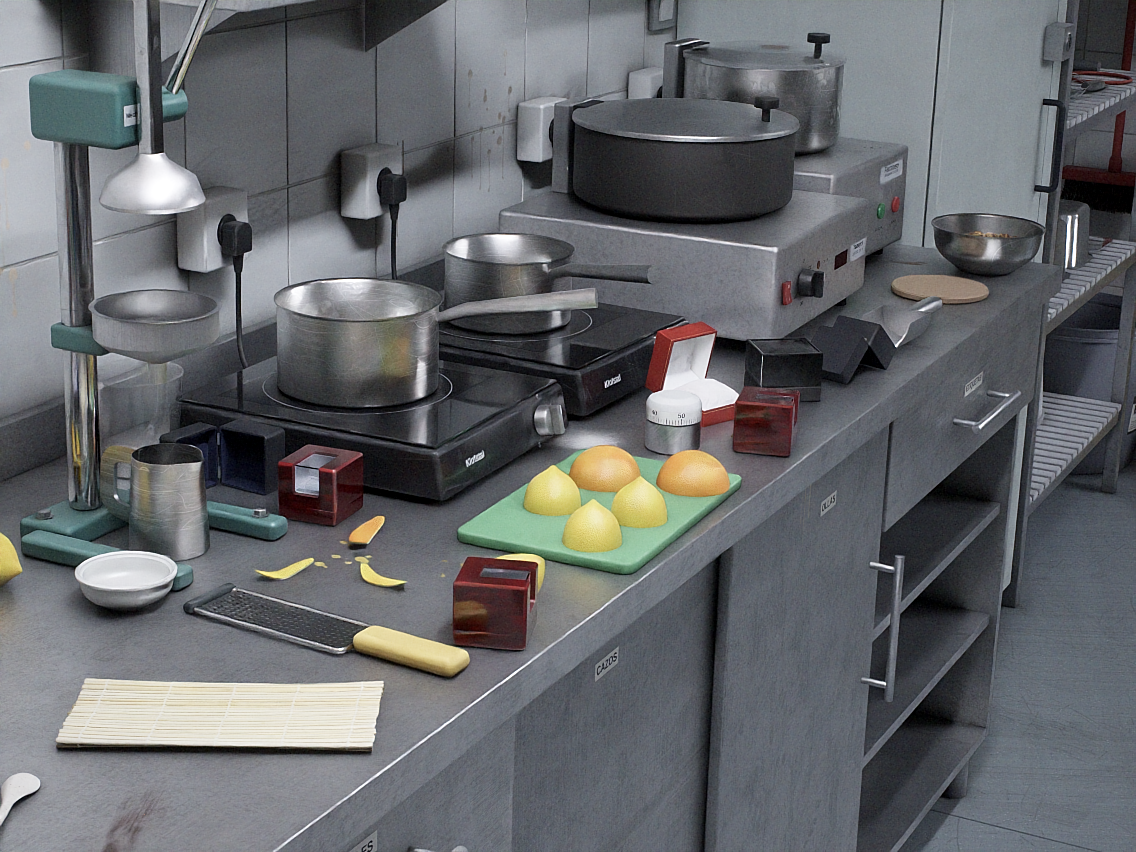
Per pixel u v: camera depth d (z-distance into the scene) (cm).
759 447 239.4
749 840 252.2
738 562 233.6
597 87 337.2
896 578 274.9
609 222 281.8
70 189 199.9
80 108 194.8
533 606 189.2
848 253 296.7
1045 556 465.3
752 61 313.3
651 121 282.6
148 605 192.2
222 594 195.2
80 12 225.9
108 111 193.4
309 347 228.8
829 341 268.8
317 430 224.3
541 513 215.8
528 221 285.9
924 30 340.2
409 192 291.6
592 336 260.3
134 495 203.6
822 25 347.7
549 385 241.0
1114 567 460.3
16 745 166.8
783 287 274.5
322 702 173.6
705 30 357.2
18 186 221.9
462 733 175.6
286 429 225.7
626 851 223.9
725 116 286.3
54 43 223.1
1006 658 412.7
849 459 262.0
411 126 289.3
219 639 187.2
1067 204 466.1
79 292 203.0
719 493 223.3
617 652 213.0
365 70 276.9
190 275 250.7
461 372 244.1
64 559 201.9
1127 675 406.8
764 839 257.0
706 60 319.4
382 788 165.1
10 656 182.6
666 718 227.8
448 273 262.0
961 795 357.4
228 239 246.2
